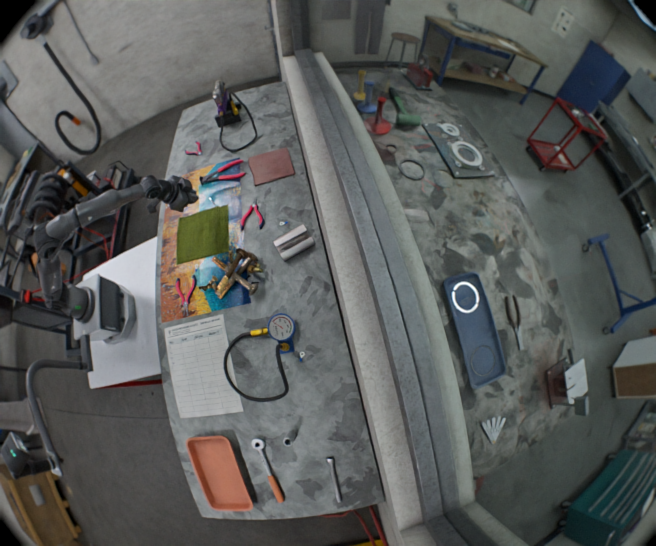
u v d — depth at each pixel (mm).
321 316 663
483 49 1676
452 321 660
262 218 739
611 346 1445
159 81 1866
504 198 798
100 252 1697
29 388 240
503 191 808
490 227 755
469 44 1643
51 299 389
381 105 769
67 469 991
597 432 1186
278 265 705
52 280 356
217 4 1245
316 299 677
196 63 1871
